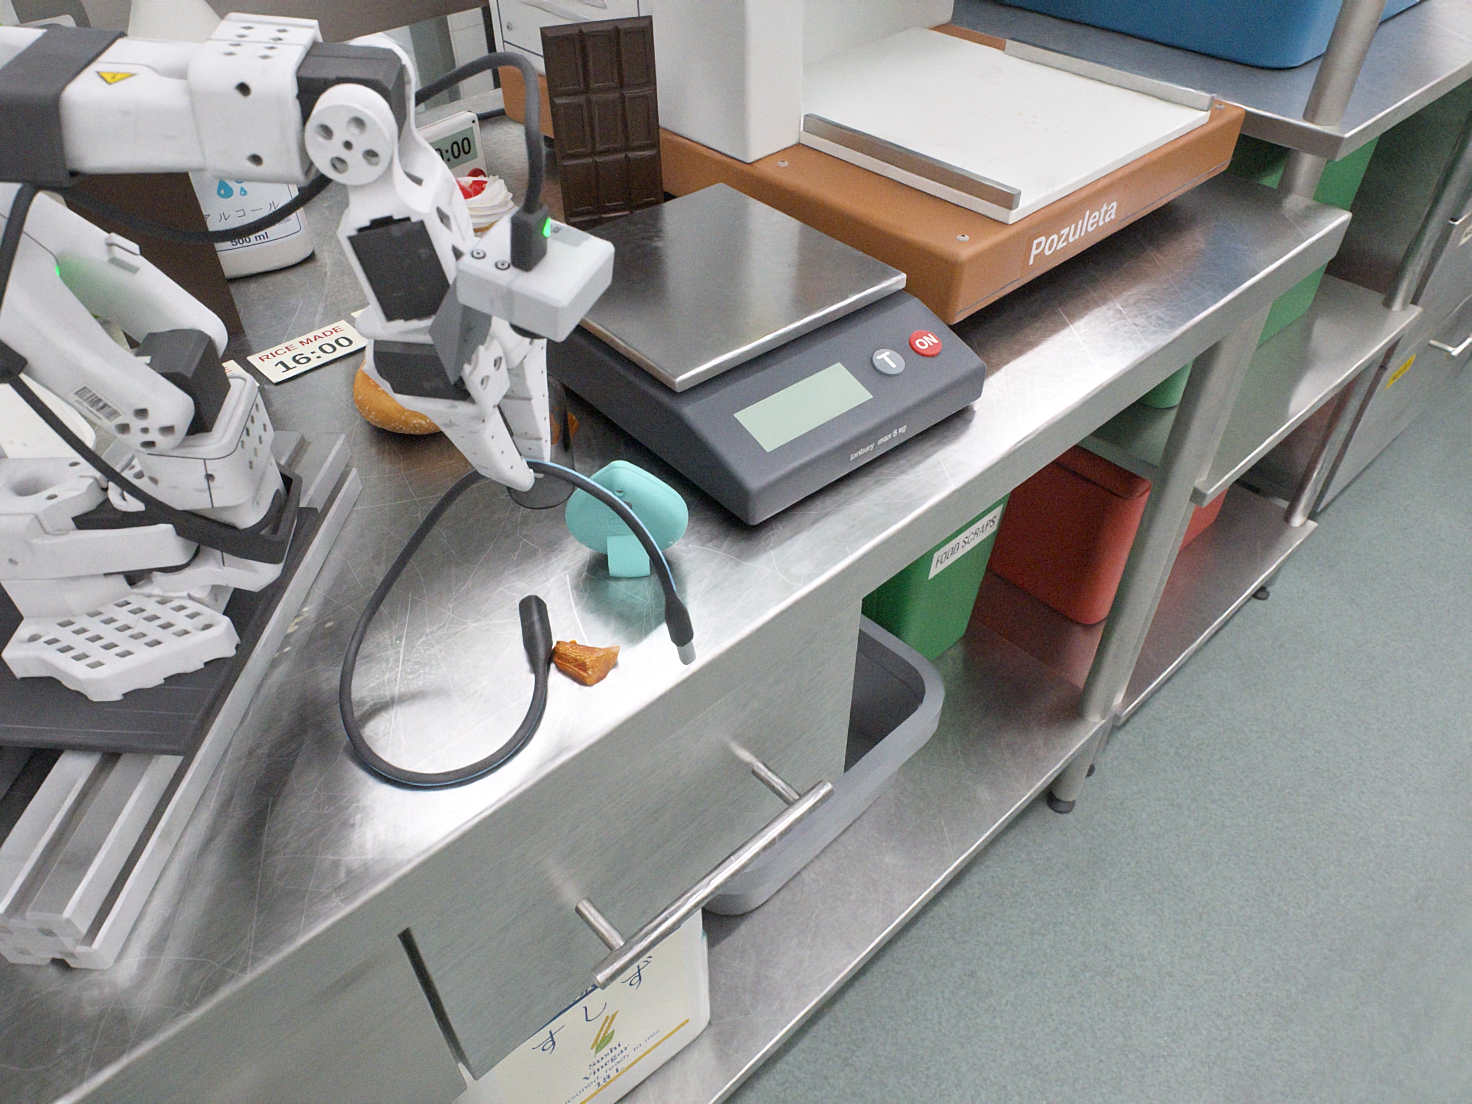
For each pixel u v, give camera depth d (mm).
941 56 893
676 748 548
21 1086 369
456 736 478
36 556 425
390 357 375
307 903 418
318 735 479
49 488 438
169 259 689
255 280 789
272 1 886
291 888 423
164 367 383
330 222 858
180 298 404
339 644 519
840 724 679
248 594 480
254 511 422
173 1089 399
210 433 397
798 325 613
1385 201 1383
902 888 1129
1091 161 732
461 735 478
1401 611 1693
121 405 364
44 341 346
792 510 589
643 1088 984
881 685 1216
